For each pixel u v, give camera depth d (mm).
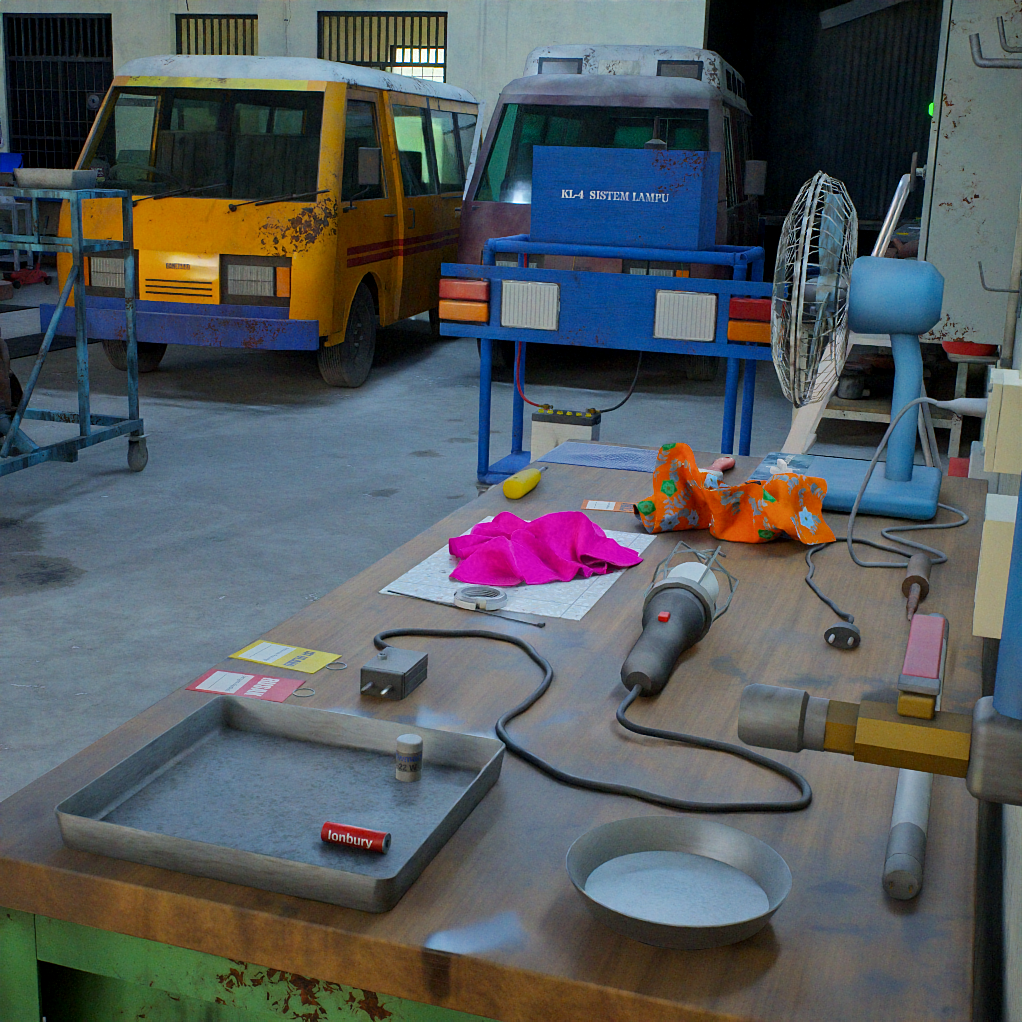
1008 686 528
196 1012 1038
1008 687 528
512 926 916
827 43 14198
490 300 5059
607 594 1609
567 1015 864
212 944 939
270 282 7175
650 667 1289
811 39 14242
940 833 1063
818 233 14637
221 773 1112
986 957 1146
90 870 967
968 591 1667
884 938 917
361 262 7675
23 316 10538
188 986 980
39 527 4936
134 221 7282
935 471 2141
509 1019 878
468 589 1574
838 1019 829
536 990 867
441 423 7031
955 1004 848
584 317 4964
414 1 13008
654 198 4829
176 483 5629
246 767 1125
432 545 1781
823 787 1134
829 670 1394
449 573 1663
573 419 5260
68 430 6560
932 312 1979
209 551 4720
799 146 14507
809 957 892
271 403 7407
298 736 1183
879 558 1792
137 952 987
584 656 1409
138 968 990
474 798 1064
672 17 12315
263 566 4575
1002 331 2652
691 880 957
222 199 7201
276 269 7183
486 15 12826
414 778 1110
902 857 972
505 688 1318
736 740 1219
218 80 7472
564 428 5281
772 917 937
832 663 1413
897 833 1010
